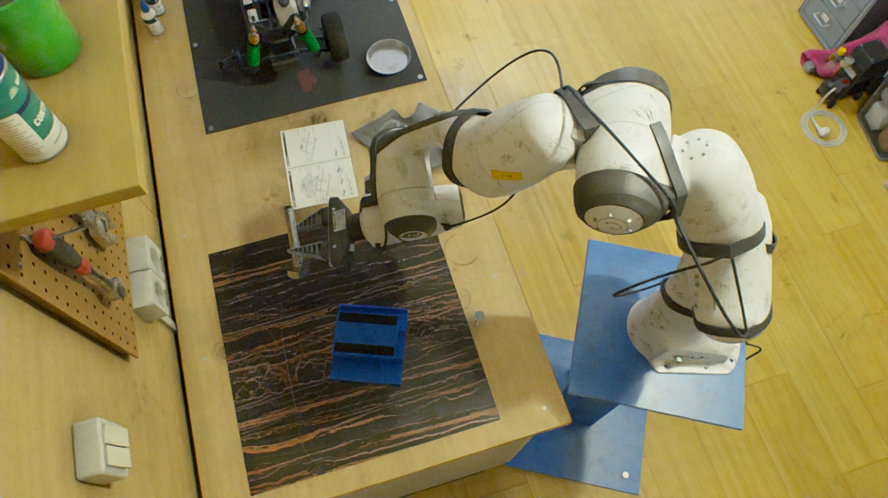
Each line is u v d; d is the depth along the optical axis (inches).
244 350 49.53
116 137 24.73
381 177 40.47
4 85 20.97
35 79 25.95
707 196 29.46
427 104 59.12
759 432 79.65
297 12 59.58
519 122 29.85
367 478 45.64
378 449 46.42
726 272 34.16
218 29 62.98
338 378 47.94
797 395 81.52
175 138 57.76
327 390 48.22
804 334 84.90
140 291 43.41
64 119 25.10
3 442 25.19
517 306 50.94
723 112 99.84
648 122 28.90
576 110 29.83
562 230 91.47
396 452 46.38
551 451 78.45
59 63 25.64
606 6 109.08
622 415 80.18
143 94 61.35
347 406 47.71
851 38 100.01
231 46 62.06
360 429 47.02
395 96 59.52
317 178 55.86
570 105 29.99
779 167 95.65
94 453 30.23
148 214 52.70
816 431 79.63
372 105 59.11
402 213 39.61
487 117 32.31
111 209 41.95
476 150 32.07
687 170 29.26
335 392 48.15
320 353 49.40
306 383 48.44
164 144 57.50
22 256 28.93
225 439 46.81
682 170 29.31
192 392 48.24
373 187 41.38
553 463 77.86
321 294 51.40
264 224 54.09
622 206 27.99
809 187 94.24
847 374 82.63
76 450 30.29
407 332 50.06
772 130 98.44
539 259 89.63
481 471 76.48
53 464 28.35
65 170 24.12
